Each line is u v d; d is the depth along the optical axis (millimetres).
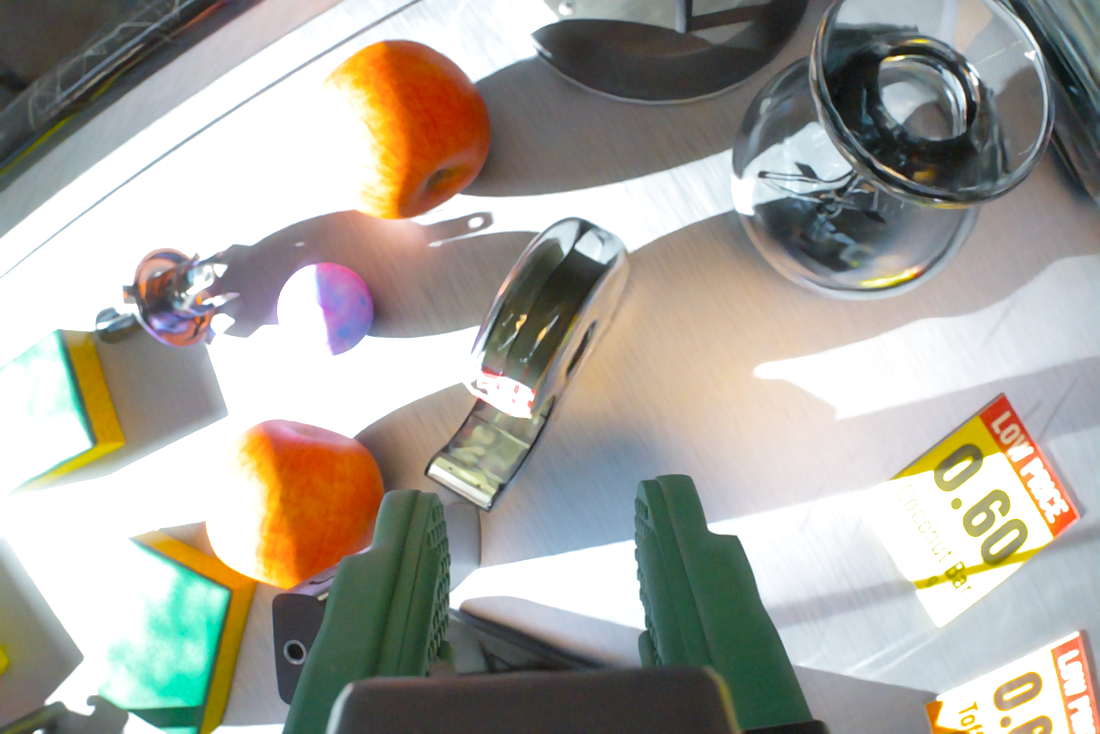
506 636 278
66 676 324
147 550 289
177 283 275
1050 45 223
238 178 310
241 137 310
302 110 305
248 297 308
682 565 121
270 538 237
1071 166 243
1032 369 256
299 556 240
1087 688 247
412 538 132
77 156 320
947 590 258
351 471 252
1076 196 253
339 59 303
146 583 289
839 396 269
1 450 304
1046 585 253
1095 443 251
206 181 313
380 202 252
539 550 286
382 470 297
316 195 303
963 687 256
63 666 324
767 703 91
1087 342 252
